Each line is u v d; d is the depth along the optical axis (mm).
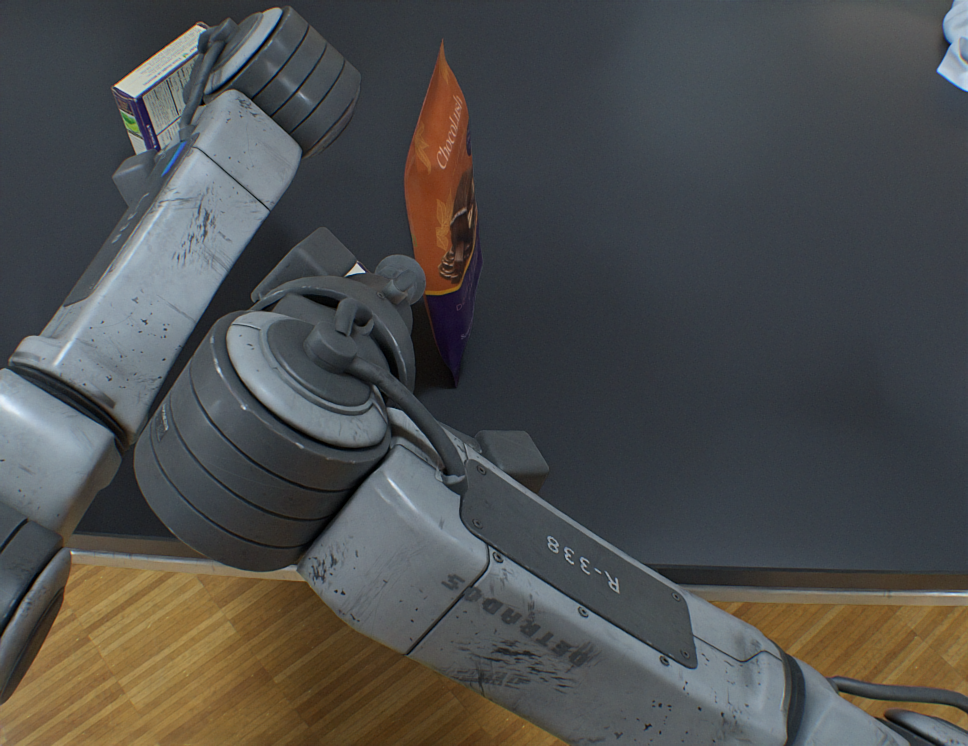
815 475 654
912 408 675
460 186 610
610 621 382
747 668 411
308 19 920
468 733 1347
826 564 621
